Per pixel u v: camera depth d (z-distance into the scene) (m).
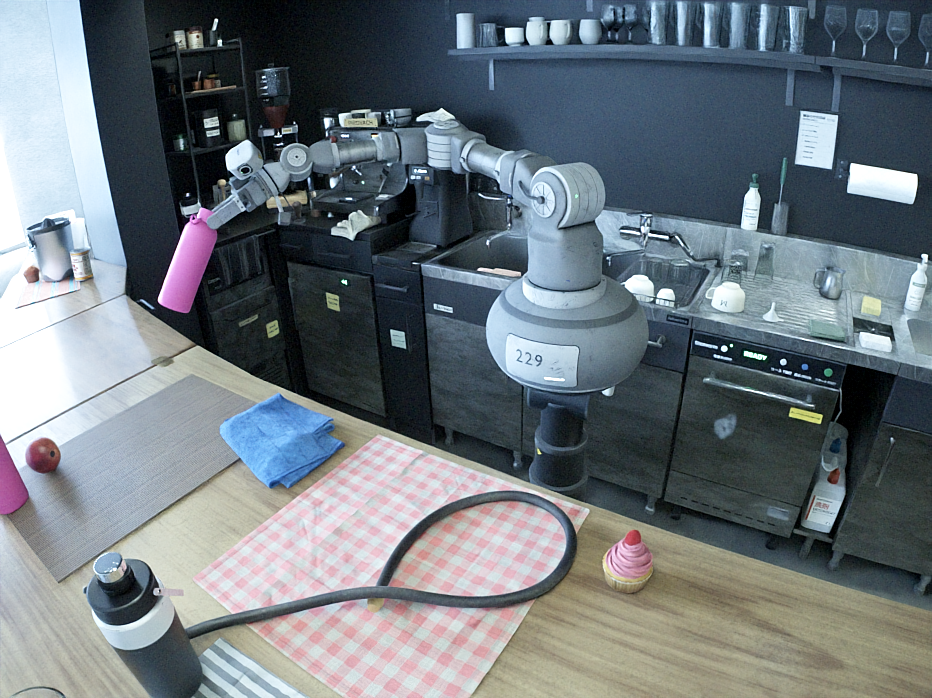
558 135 2.276
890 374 1.469
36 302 1.748
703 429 1.795
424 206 2.336
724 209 2.033
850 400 2.022
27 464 0.933
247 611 0.655
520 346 1.081
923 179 1.586
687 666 0.580
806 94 1.704
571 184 0.984
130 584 0.486
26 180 2.476
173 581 0.713
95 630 0.628
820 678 0.536
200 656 0.608
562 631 0.640
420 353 2.359
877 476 1.490
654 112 2.029
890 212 1.694
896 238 1.713
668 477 1.953
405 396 2.517
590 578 0.711
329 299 2.536
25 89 2.337
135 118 1.907
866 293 1.789
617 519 0.804
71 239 1.929
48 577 0.700
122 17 1.737
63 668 0.571
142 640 0.483
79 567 0.720
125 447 0.987
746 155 1.908
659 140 2.063
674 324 1.710
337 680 0.587
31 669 0.563
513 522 0.810
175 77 2.479
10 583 0.682
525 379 1.112
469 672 0.595
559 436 1.271
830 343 1.469
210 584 0.710
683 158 2.042
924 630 0.562
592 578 0.710
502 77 2.298
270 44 2.888
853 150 1.689
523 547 0.765
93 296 1.756
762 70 1.753
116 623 0.469
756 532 1.959
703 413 1.774
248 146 1.086
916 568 1.522
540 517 0.816
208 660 0.604
